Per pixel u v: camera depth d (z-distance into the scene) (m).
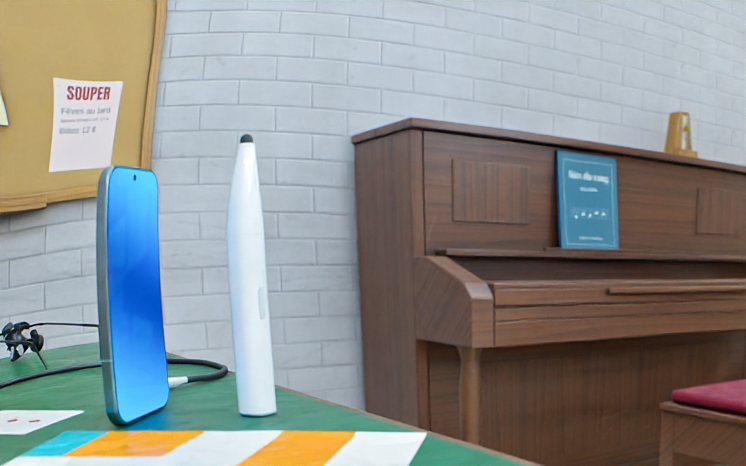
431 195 1.880
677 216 2.444
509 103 2.365
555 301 1.865
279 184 1.979
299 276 2.073
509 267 2.076
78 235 1.676
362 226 2.081
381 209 1.979
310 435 0.396
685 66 2.802
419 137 1.824
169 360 0.668
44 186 1.563
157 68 1.656
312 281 2.099
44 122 1.516
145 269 0.433
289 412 0.459
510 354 2.143
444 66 2.194
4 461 0.341
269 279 2.023
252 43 1.821
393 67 2.096
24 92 1.477
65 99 1.532
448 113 2.241
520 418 2.213
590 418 2.393
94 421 0.431
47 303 1.665
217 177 1.871
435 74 2.183
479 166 1.943
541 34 2.375
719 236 2.595
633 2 2.575
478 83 2.279
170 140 1.765
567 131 2.530
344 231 2.125
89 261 1.714
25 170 1.518
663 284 2.095
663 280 2.229
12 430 0.406
